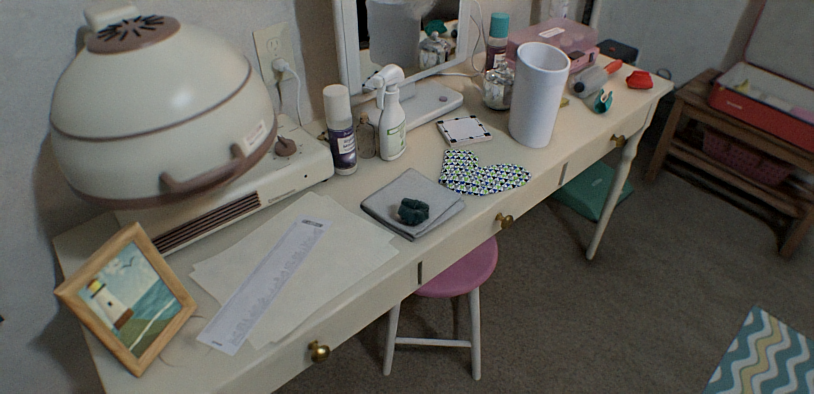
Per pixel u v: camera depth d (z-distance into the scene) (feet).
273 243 2.602
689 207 6.490
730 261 5.703
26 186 2.444
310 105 3.564
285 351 2.157
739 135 5.574
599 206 6.220
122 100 1.577
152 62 1.639
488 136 3.345
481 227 3.055
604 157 7.407
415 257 2.530
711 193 6.725
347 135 2.861
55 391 3.247
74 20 2.205
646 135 7.353
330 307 2.277
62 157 1.684
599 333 4.964
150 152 1.641
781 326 4.925
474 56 4.480
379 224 2.718
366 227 2.694
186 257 2.531
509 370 4.658
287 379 2.426
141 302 1.989
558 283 5.489
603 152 3.915
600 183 6.475
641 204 6.544
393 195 2.850
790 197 5.815
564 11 4.445
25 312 2.793
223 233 2.671
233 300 2.303
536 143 3.262
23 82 2.178
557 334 4.965
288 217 2.764
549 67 3.263
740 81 6.074
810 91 5.405
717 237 6.030
